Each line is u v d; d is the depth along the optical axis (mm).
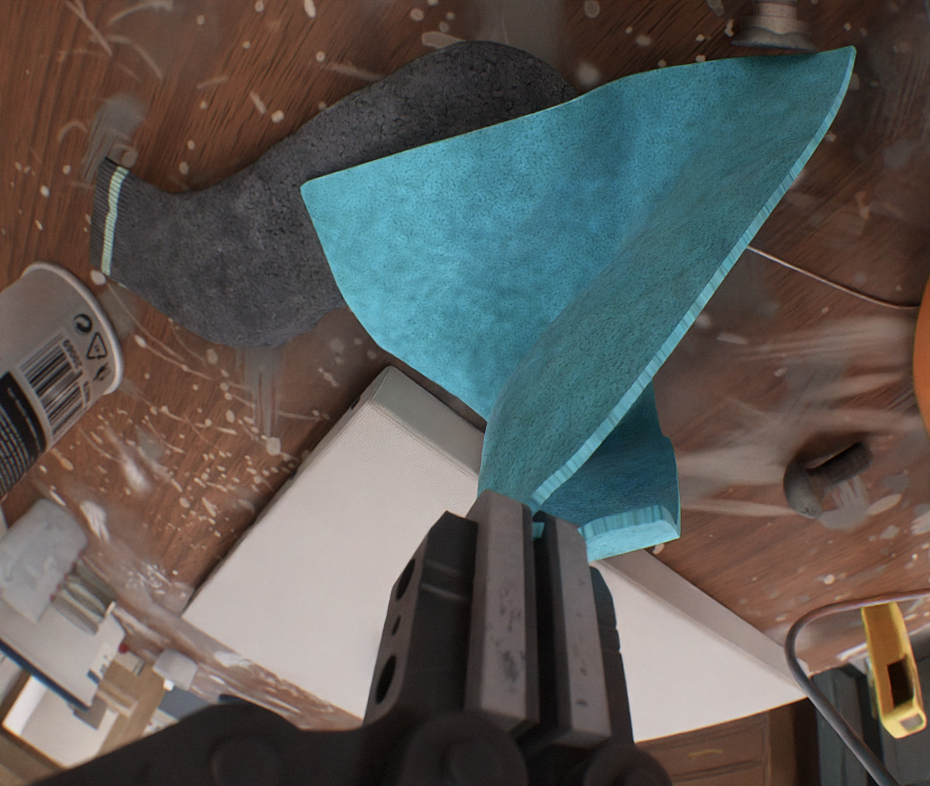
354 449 245
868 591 272
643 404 218
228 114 191
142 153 209
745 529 261
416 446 233
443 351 229
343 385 264
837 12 120
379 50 166
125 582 570
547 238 189
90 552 548
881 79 127
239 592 389
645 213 168
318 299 217
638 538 81
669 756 1375
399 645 57
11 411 215
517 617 58
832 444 216
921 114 128
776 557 269
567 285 199
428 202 176
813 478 209
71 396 258
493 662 51
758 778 1080
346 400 270
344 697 498
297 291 217
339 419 279
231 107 189
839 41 126
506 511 74
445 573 64
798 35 114
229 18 166
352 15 160
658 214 147
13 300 235
